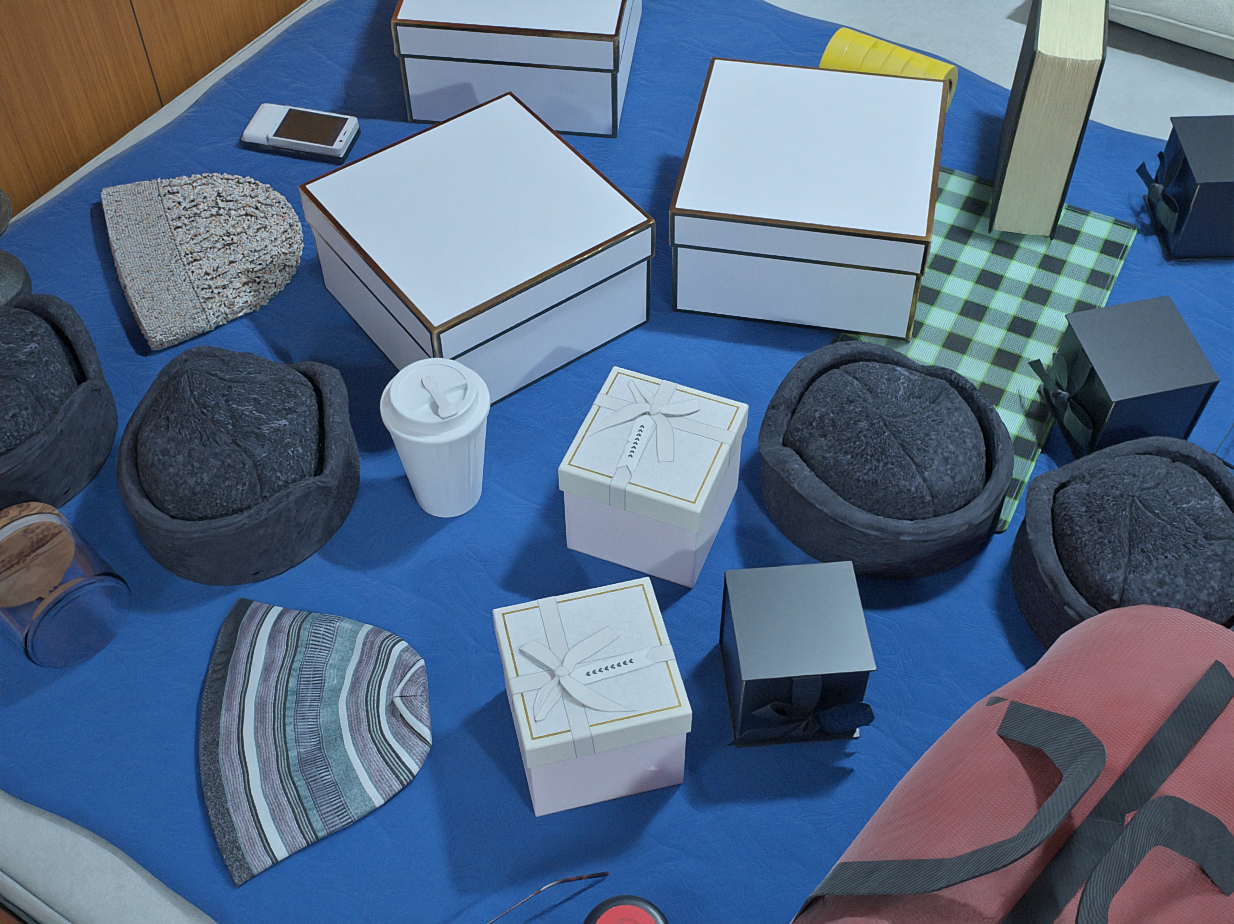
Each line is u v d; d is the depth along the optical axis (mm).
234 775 1231
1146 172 1632
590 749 1148
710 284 1539
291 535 1352
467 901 1176
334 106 1802
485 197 1487
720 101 1579
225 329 1569
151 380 1525
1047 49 1475
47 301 1445
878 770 1245
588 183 1499
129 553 1389
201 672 1308
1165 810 888
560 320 1477
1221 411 1490
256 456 1312
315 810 1207
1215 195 1556
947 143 1752
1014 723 1004
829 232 1451
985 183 1702
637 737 1153
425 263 1428
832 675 1188
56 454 1385
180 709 1285
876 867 949
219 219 1627
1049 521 1287
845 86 1589
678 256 1518
